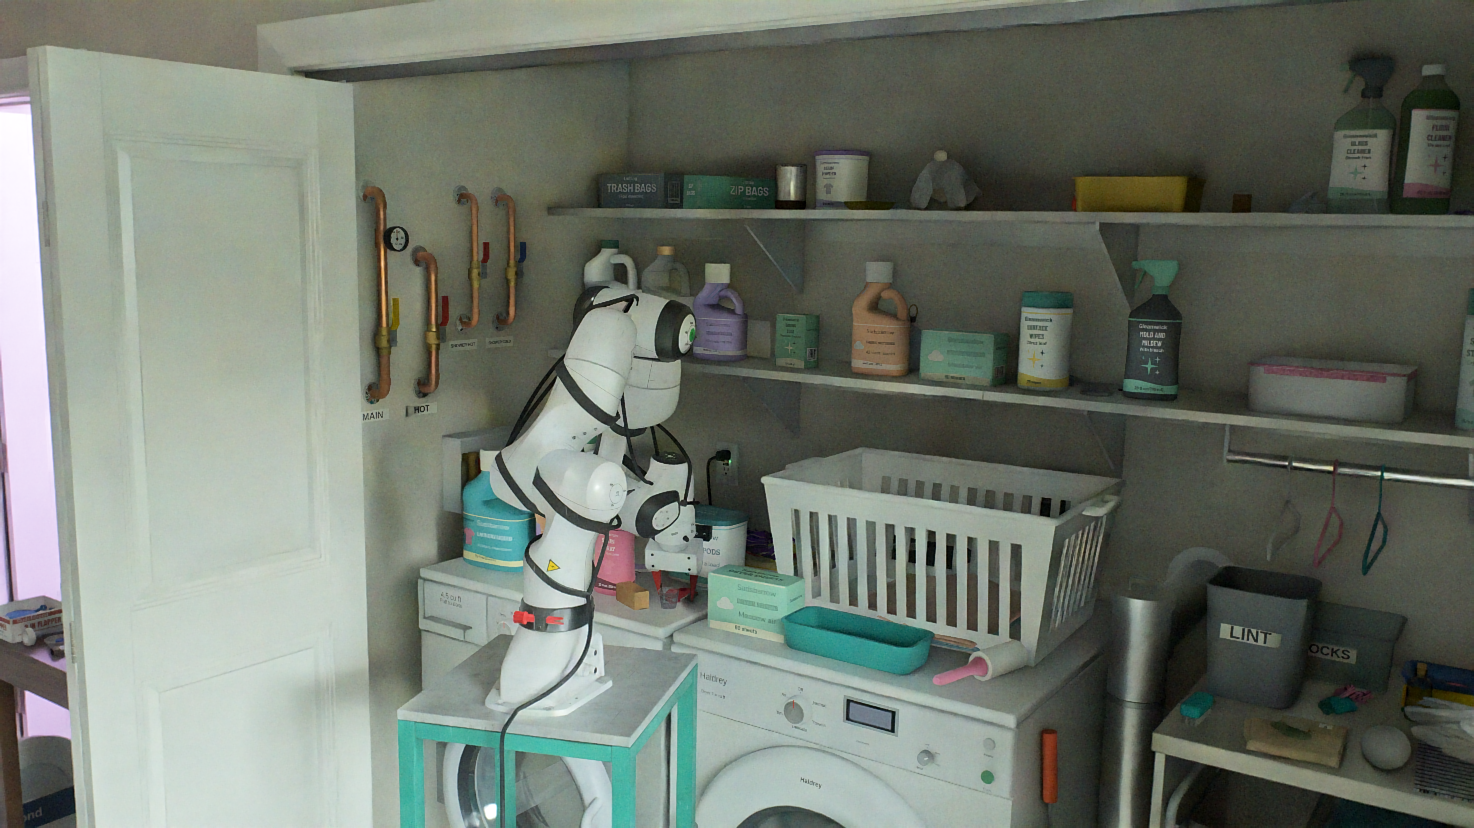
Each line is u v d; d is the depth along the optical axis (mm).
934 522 2186
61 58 1966
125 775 2180
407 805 1895
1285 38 2373
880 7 1680
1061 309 2453
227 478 2285
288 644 2439
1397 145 2079
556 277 3141
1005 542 2120
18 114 3487
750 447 3204
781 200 2770
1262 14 2391
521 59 2113
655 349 2059
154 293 2134
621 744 1795
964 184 2623
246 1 2485
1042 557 2089
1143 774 2190
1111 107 2577
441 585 2656
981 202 2766
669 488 2306
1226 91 2445
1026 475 2512
